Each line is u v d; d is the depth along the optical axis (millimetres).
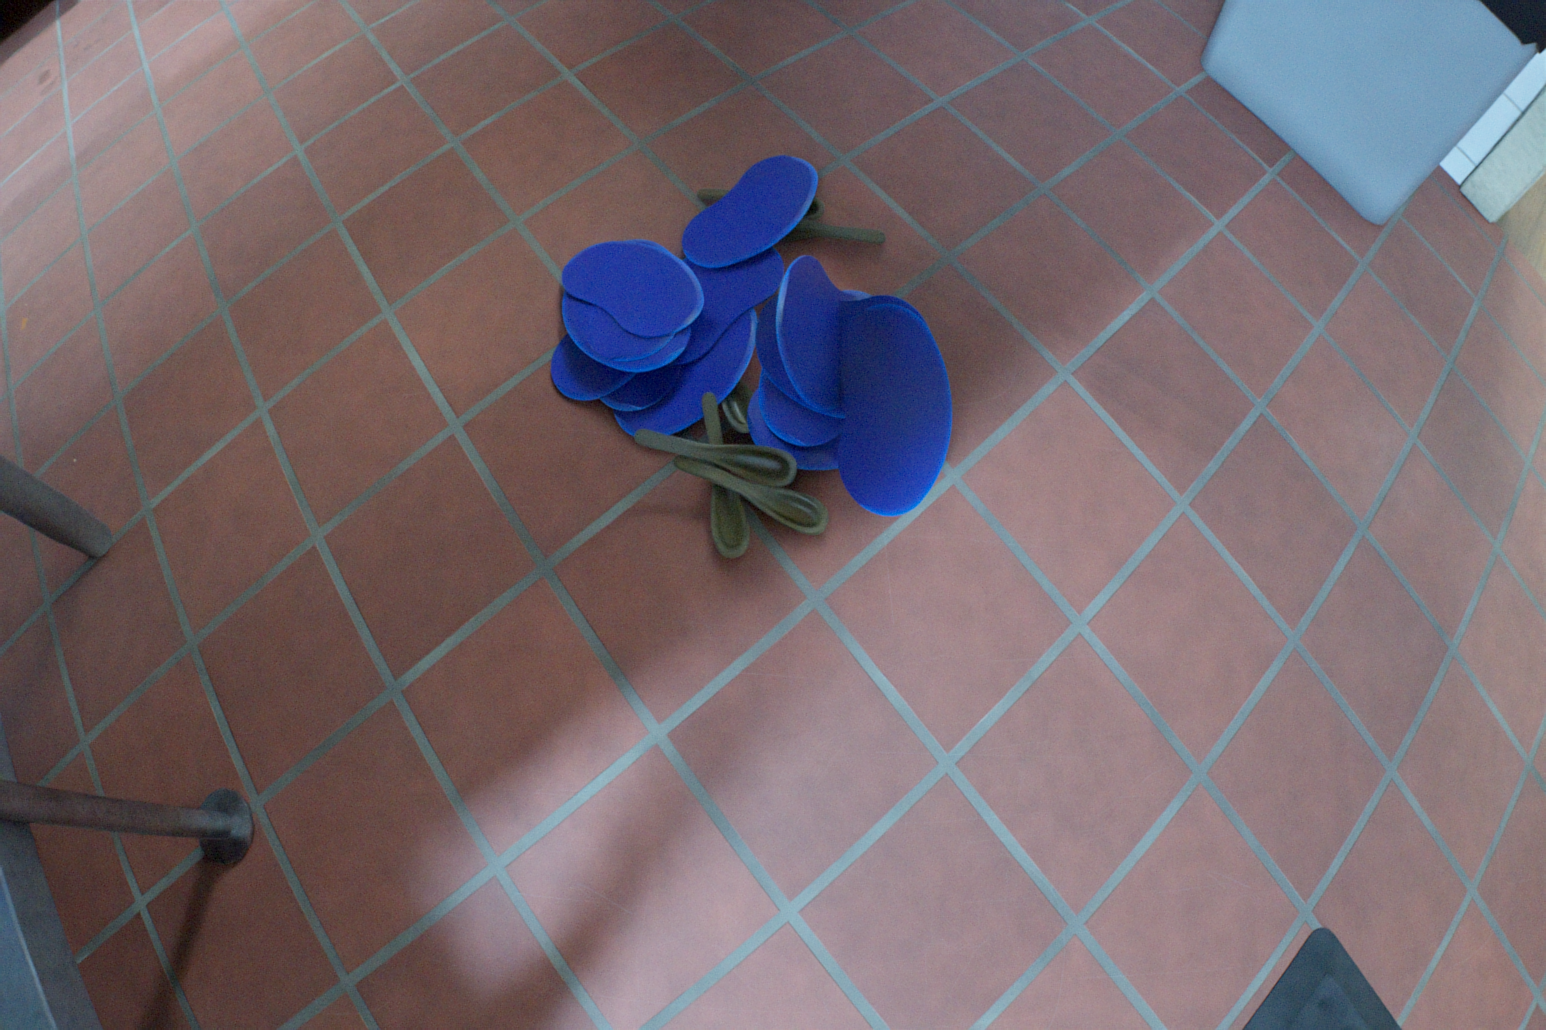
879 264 715
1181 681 571
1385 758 539
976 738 558
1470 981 458
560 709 565
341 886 511
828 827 536
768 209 707
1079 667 577
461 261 719
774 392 638
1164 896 510
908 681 574
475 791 542
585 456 641
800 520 616
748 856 528
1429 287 735
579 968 497
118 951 475
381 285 710
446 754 551
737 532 612
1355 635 581
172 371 679
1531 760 527
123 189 787
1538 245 784
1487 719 546
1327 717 555
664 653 582
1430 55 574
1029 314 697
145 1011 459
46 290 731
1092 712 564
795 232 720
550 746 555
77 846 504
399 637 583
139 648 573
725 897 517
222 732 550
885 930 508
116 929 482
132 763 535
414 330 690
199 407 662
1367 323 709
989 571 606
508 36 852
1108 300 705
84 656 568
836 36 845
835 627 590
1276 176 786
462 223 737
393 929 501
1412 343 702
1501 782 522
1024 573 605
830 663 580
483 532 616
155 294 718
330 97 824
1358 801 527
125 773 532
